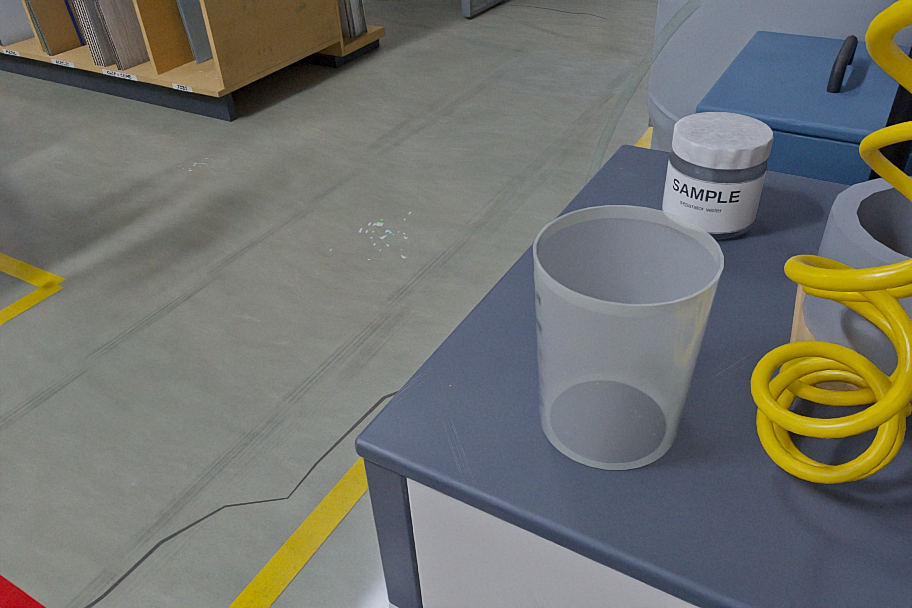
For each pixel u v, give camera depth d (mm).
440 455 404
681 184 555
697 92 1156
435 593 472
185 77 2439
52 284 1683
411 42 3033
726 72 873
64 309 1602
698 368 452
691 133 544
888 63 246
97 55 2552
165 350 1473
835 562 341
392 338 1472
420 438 415
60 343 1506
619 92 2486
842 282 255
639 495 376
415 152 2173
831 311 431
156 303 1606
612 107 2385
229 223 1877
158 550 1092
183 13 2446
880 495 370
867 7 943
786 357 348
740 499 372
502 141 2209
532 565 396
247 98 2592
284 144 2259
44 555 1094
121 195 2029
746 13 1033
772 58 904
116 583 1050
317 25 2626
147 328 1534
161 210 1949
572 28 3093
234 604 1015
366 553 1073
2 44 2806
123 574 1062
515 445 407
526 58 2808
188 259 1746
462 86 2597
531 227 1797
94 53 2553
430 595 478
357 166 2113
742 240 567
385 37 3104
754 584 334
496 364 463
